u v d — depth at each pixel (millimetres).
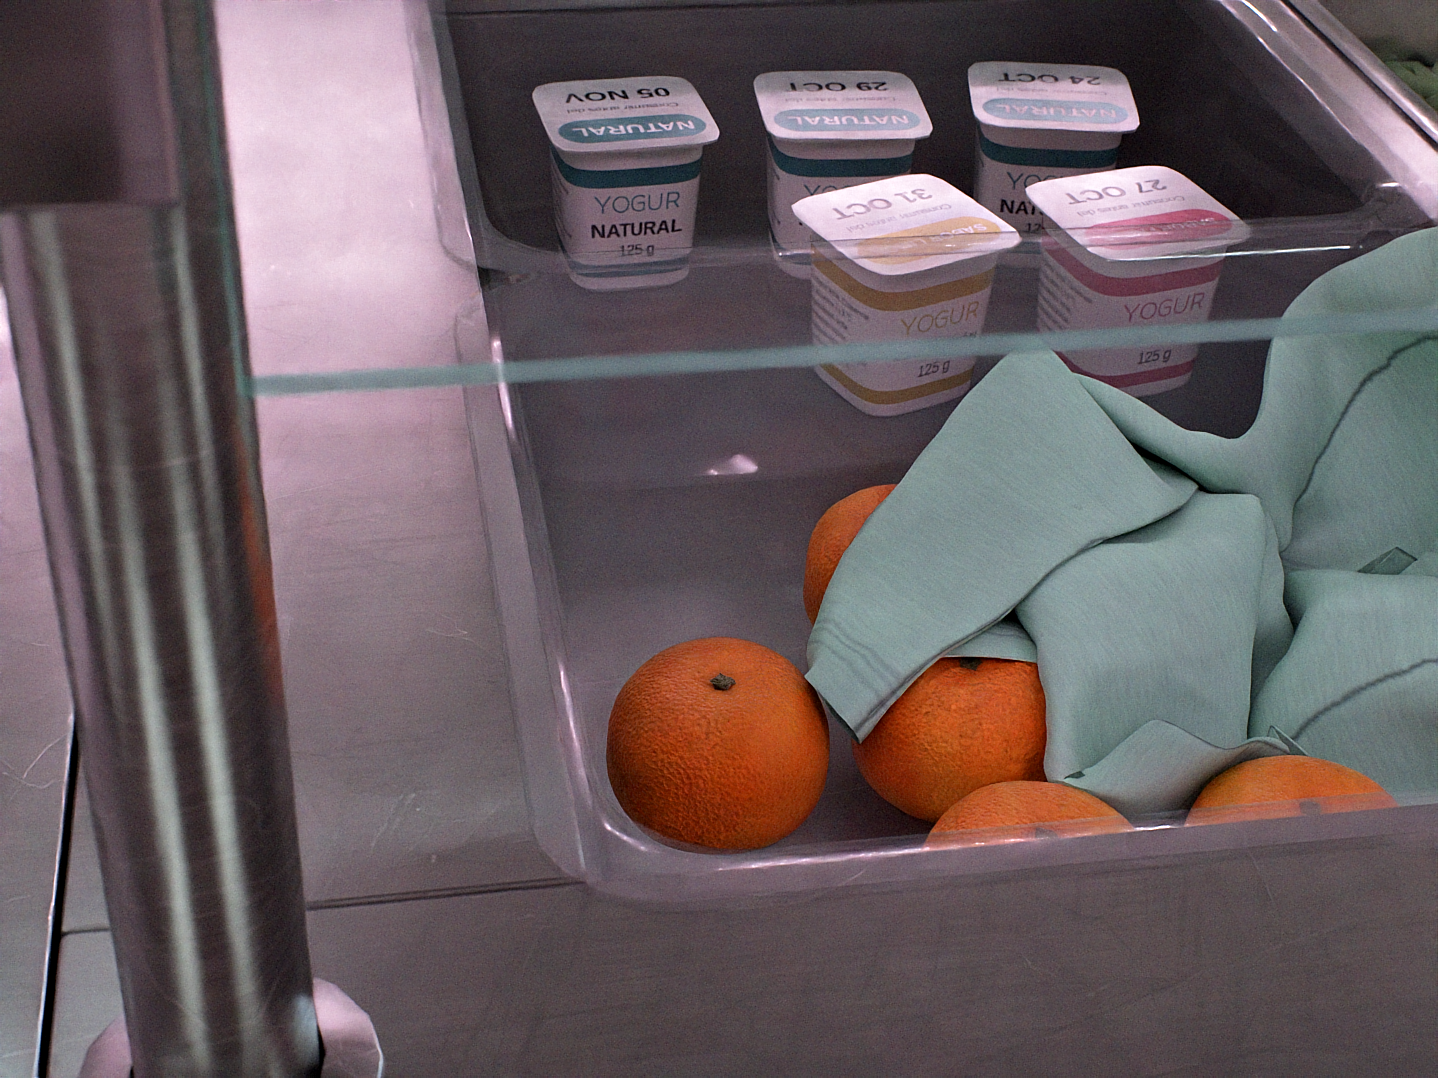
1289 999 419
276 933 357
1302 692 601
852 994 415
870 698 568
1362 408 685
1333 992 421
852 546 617
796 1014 411
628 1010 410
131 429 294
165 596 310
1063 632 577
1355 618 608
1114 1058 405
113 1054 389
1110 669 577
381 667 492
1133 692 581
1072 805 538
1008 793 540
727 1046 404
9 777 458
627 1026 407
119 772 330
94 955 417
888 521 619
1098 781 554
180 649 316
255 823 341
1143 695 583
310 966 377
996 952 426
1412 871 449
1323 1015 416
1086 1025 411
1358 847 455
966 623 585
